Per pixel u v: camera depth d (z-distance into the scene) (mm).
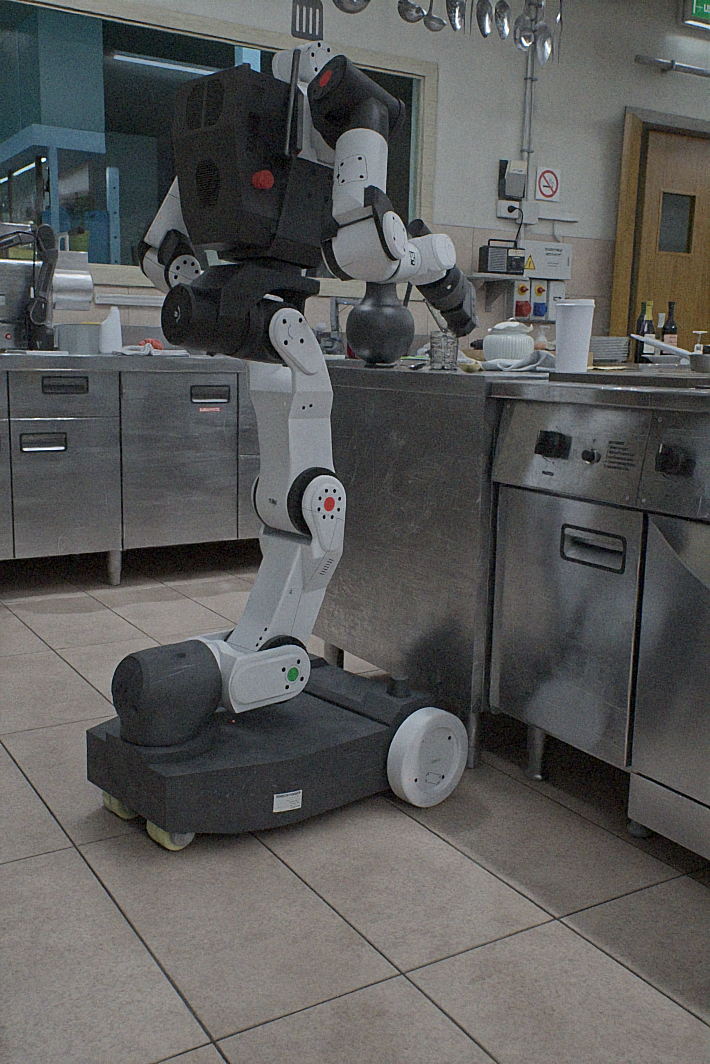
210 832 1890
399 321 2613
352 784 2047
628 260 5820
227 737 2028
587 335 2427
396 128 1822
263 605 2114
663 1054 1404
